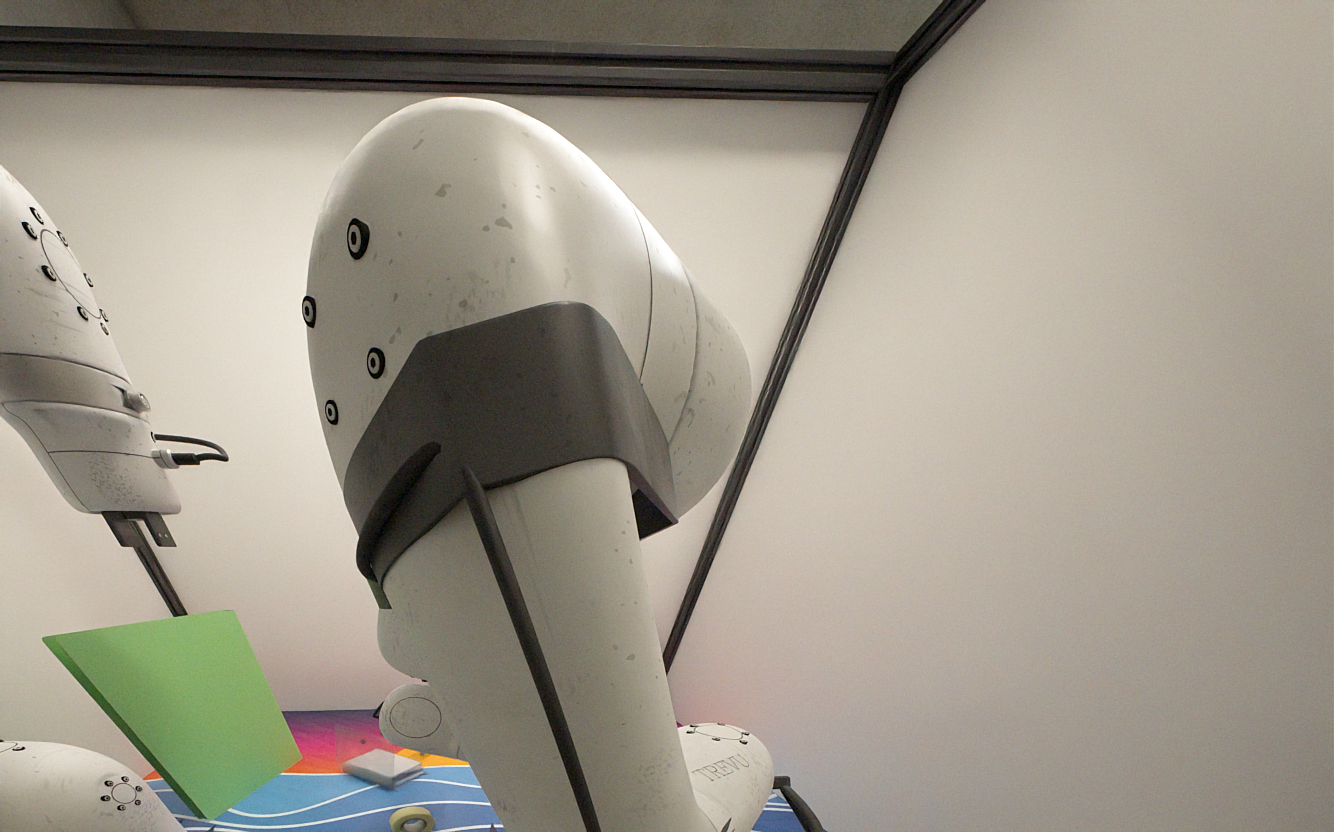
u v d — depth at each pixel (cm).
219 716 52.4
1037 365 31.1
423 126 6.3
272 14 106.3
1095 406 28.4
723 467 15.1
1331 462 20.9
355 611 76.4
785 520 55.1
